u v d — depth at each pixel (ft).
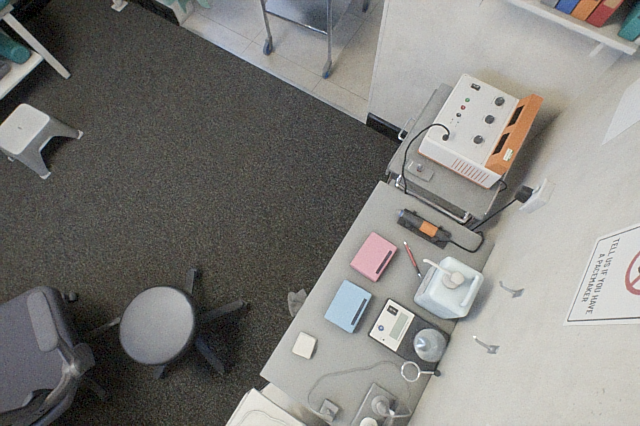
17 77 7.753
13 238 7.375
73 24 9.110
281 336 6.785
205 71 8.660
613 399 1.650
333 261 4.590
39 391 4.608
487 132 4.762
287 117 8.263
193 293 7.031
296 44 8.912
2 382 5.200
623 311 1.885
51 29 9.060
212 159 7.931
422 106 6.710
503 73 5.167
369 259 4.450
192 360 6.654
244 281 7.103
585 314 2.163
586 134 3.781
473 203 4.904
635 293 1.875
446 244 4.660
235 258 7.246
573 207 3.121
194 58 8.780
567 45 4.353
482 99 4.921
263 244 7.336
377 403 3.783
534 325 2.653
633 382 1.600
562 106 5.093
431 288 3.754
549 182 3.804
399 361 4.224
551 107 5.205
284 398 5.692
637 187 2.390
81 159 7.932
